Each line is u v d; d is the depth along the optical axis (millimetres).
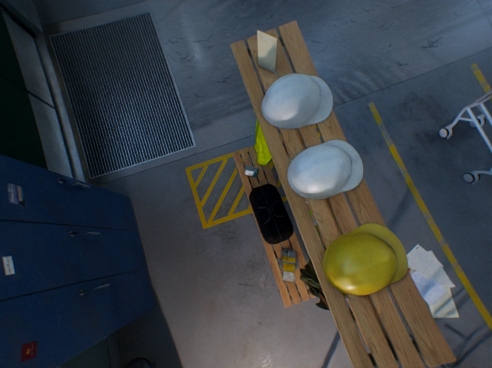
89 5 3403
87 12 3386
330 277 967
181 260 2723
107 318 1887
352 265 885
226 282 2655
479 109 2688
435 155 2822
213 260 2706
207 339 2559
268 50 1083
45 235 1616
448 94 2951
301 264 2234
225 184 2870
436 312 2520
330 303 978
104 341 2463
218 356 2525
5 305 1301
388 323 957
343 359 2473
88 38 3315
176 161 2953
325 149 974
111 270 2091
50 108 3045
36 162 2543
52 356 1439
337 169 951
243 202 2818
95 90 3175
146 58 3236
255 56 1209
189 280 2678
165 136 3020
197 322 2594
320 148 984
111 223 2308
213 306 2615
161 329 2599
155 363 2544
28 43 3177
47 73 3237
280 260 2239
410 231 2674
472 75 2979
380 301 972
